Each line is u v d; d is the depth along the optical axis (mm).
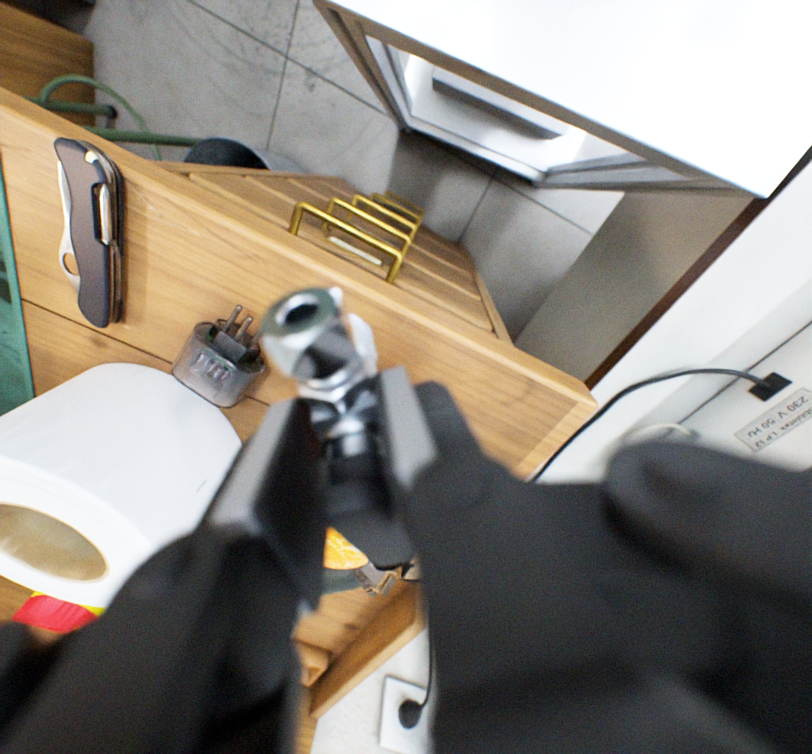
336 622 446
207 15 823
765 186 292
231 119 925
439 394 65
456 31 263
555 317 658
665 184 382
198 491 243
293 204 442
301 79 865
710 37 251
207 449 257
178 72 885
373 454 65
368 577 229
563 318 629
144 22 842
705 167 289
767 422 337
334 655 498
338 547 145
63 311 249
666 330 366
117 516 191
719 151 283
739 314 350
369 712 555
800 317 345
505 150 775
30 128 190
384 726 541
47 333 260
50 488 183
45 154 196
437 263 567
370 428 68
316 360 57
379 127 899
